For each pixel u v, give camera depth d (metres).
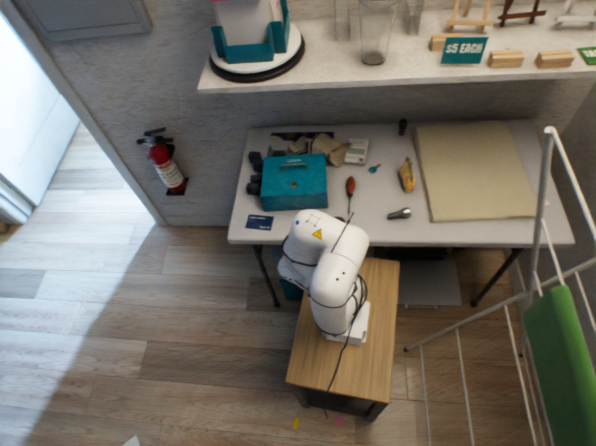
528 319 0.744
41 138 2.423
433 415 1.493
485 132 1.244
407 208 1.123
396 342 1.665
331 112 1.379
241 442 1.529
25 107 2.304
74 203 2.370
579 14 0.946
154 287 1.970
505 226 1.083
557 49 0.884
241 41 0.942
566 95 1.224
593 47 0.868
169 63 1.260
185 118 1.467
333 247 0.725
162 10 1.105
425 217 1.134
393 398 1.545
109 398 1.691
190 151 1.628
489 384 1.525
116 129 1.551
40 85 2.428
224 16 0.891
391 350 1.076
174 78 1.310
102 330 1.876
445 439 1.443
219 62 0.977
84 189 2.425
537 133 1.371
